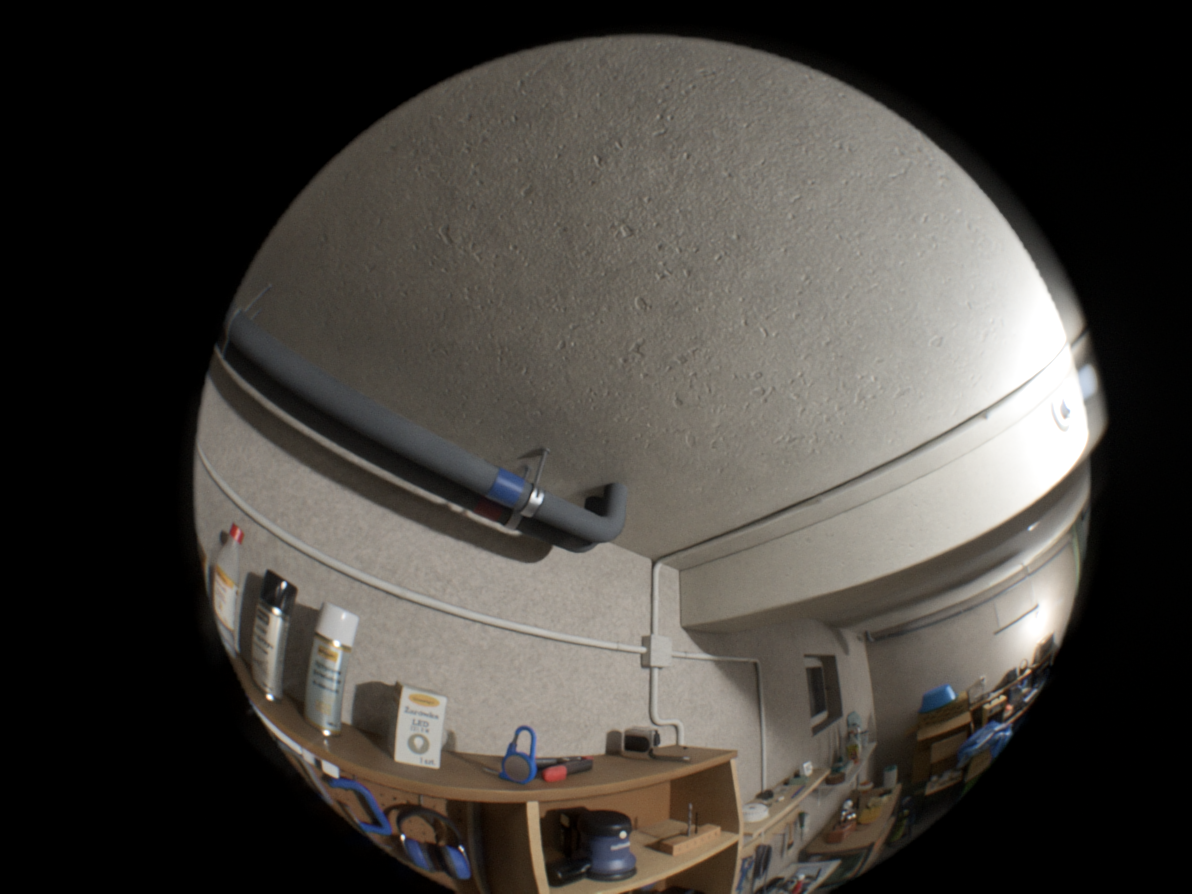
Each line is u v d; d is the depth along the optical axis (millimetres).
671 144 196
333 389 293
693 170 219
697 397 462
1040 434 325
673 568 1044
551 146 194
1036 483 323
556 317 361
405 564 485
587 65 105
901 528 584
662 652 792
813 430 503
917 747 1732
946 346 327
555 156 204
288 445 365
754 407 471
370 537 453
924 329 317
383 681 362
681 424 509
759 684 1094
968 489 479
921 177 142
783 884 429
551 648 624
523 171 214
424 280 302
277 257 160
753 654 1175
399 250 260
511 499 461
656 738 555
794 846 742
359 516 450
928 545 518
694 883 354
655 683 751
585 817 352
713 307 346
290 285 228
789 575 757
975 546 472
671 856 343
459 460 411
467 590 554
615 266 310
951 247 203
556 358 412
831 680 1896
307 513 370
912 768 1475
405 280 296
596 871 254
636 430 524
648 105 158
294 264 201
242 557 225
